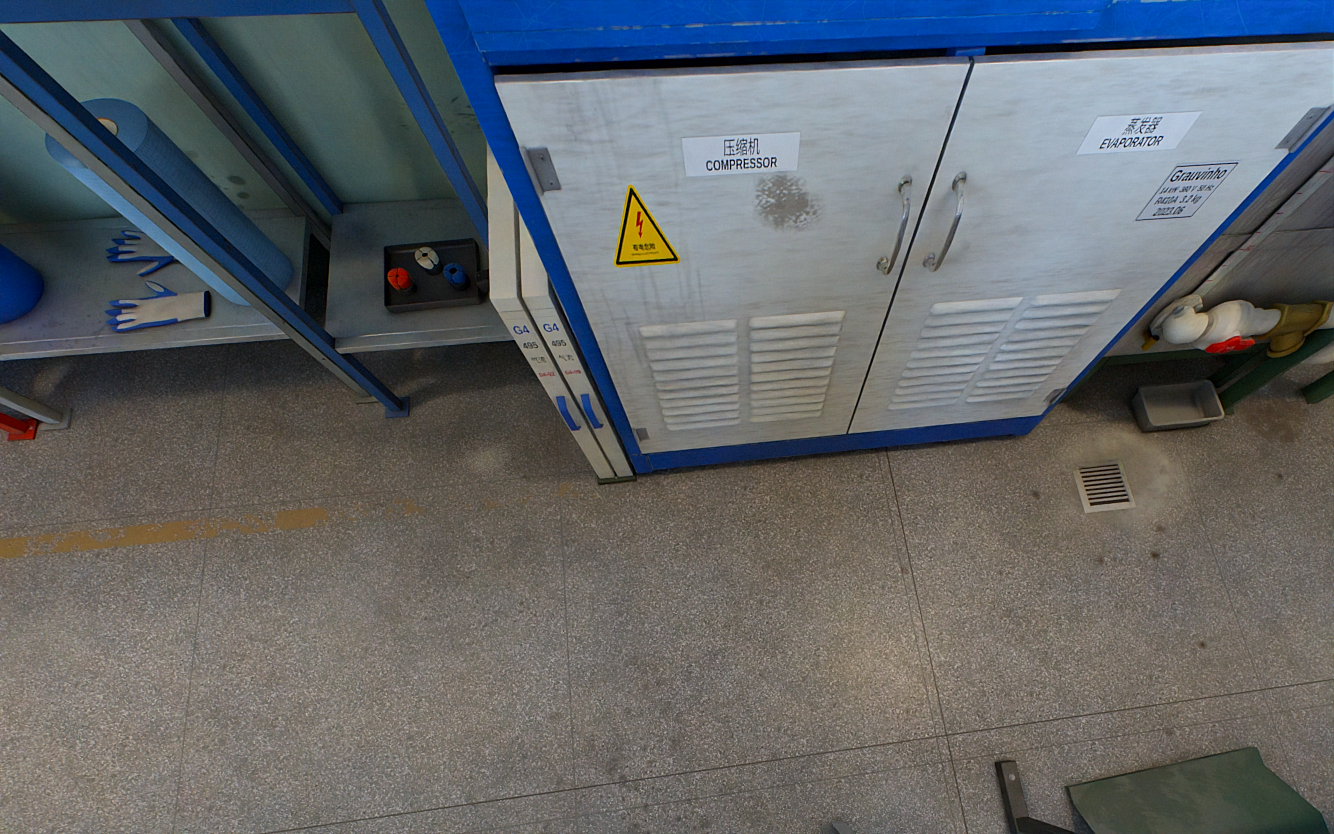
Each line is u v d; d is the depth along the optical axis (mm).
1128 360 1129
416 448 1158
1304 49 499
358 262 1028
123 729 994
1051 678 1102
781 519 1159
